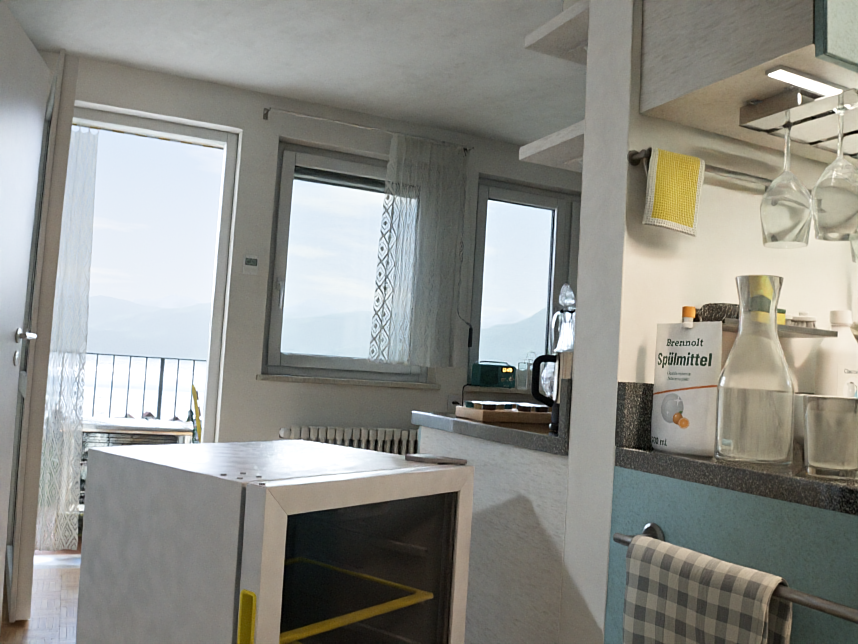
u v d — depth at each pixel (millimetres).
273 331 4061
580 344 1299
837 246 1432
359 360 4258
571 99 3824
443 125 4363
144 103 3741
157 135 3963
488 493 1533
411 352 4204
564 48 1537
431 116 4220
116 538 1201
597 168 1295
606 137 1278
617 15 1275
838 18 931
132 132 3912
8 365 2529
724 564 899
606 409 1222
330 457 1373
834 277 1426
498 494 1498
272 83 3852
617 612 1155
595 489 1229
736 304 1208
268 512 1003
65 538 3726
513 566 1428
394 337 4180
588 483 1247
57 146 2857
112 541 1208
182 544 1098
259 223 3966
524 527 1406
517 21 3010
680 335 1151
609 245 1249
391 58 3455
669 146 1263
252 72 3716
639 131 1237
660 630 961
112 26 3253
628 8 1250
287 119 4044
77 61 2896
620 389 1195
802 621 864
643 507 1125
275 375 3949
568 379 1308
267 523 1002
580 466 1270
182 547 1097
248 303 3930
